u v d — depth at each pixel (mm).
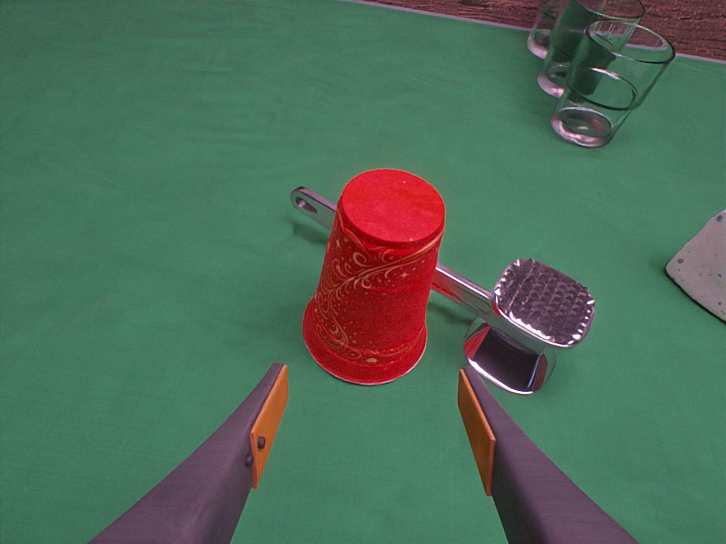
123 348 280
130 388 265
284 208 364
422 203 221
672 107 525
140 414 257
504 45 573
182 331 291
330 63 503
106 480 236
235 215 354
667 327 334
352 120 444
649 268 368
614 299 344
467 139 446
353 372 276
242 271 323
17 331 279
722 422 293
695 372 313
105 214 341
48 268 308
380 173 231
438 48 550
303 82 475
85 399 259
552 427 278
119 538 72
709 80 575
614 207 408
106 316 291
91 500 230
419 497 247
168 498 81
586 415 286
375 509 241
